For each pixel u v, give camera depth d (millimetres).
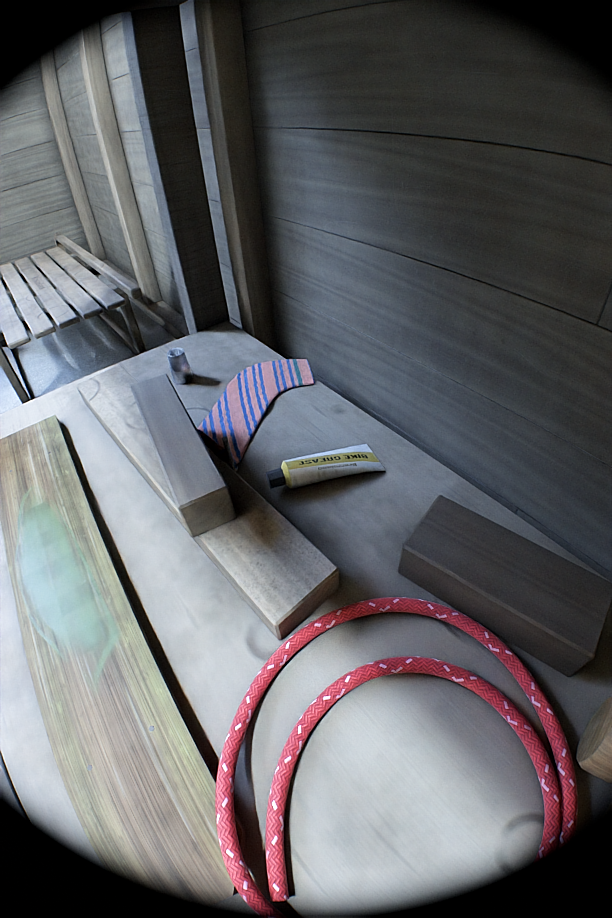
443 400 494
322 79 405
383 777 253
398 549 384
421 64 317
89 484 464
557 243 309
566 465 397
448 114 325
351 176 444
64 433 535
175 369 590
